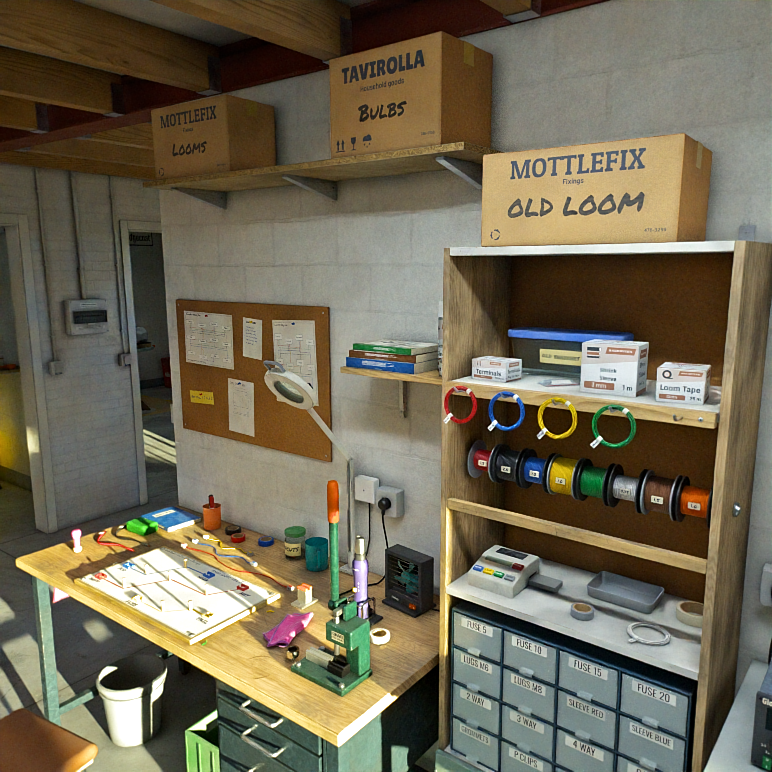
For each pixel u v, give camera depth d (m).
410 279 2.068
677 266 1.590
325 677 1.722
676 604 1.662
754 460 1.546
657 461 1.683
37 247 4.408
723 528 1.347
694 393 1.368
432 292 2.026
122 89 2.781
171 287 2.807
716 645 1.413
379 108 1.739
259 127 2.224
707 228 1.549
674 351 1.621
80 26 2.026
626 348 1.441
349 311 2.236
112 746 2.613
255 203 2.433
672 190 1.308
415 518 2.192
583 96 1.675
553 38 1.700
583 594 1.710
